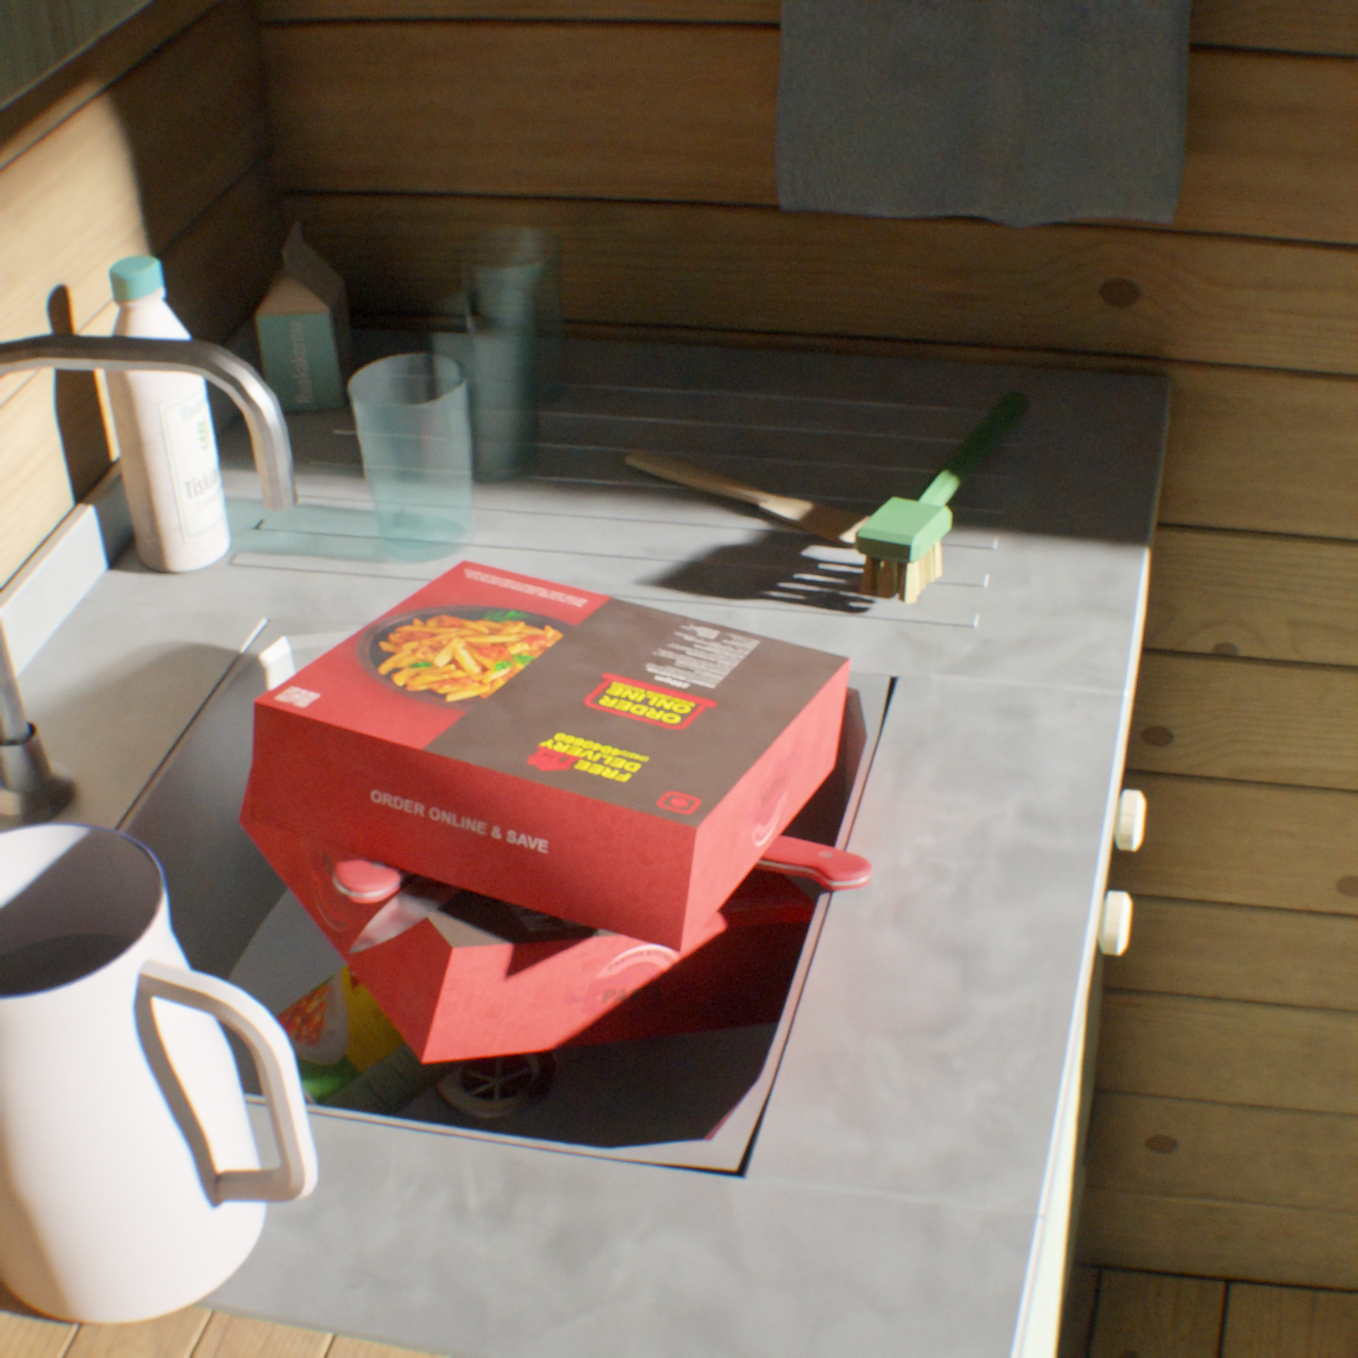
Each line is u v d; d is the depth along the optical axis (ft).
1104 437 4.622
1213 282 4.705
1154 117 4.219
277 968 4.129
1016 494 4.445
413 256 5.153
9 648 4.061
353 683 3.399
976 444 4.423
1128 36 4.145
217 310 4.881
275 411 3.220
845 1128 3.044
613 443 4.705
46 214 4.111
